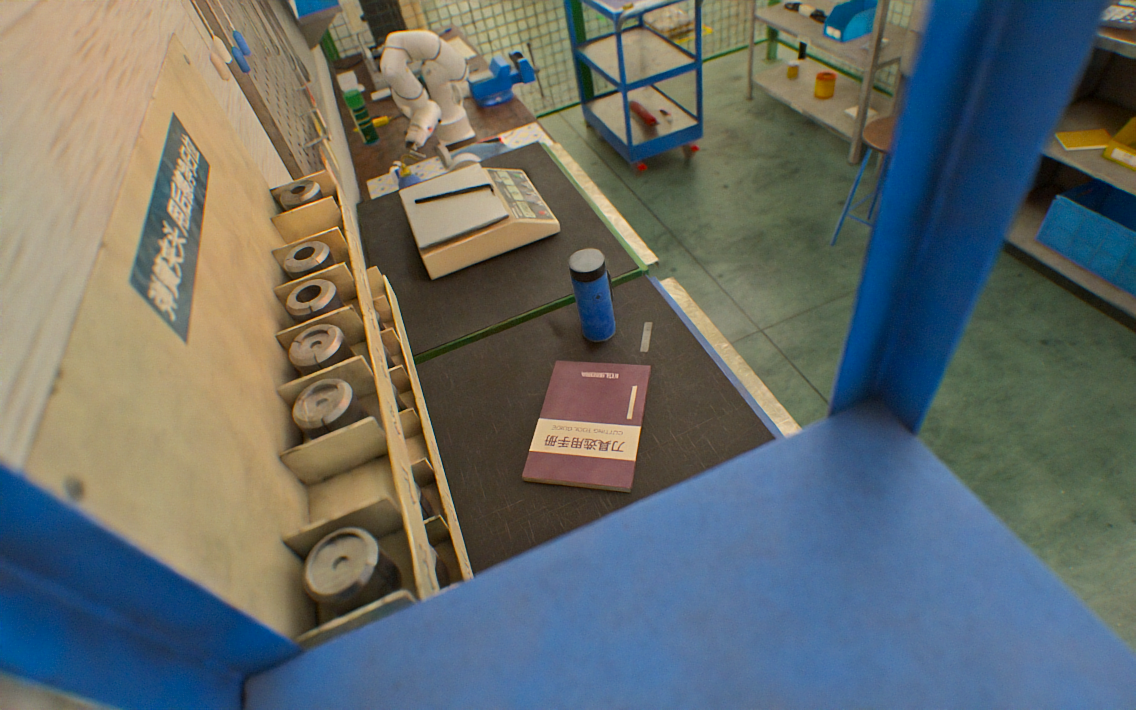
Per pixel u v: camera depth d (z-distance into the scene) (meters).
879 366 0.345
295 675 0.310
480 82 2.336
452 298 1.379
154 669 0.258
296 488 0.516
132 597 0.243
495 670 0.295
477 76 2.362
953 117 0.233
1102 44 1.851
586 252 1.110
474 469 1.052
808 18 3.255
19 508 0.195
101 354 0.325
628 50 3.289
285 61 1.400
